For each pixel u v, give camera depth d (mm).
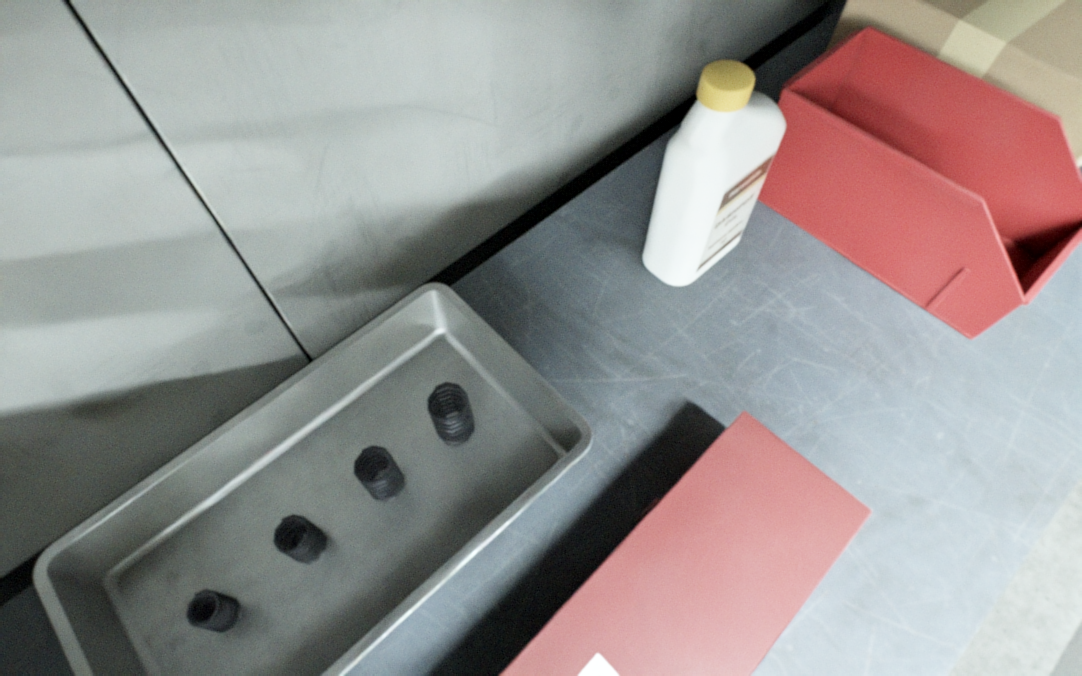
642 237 644
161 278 512
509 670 378
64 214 426
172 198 473
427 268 763
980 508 493
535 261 630
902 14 630
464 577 473
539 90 692
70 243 442
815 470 440
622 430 533
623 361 568
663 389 553
